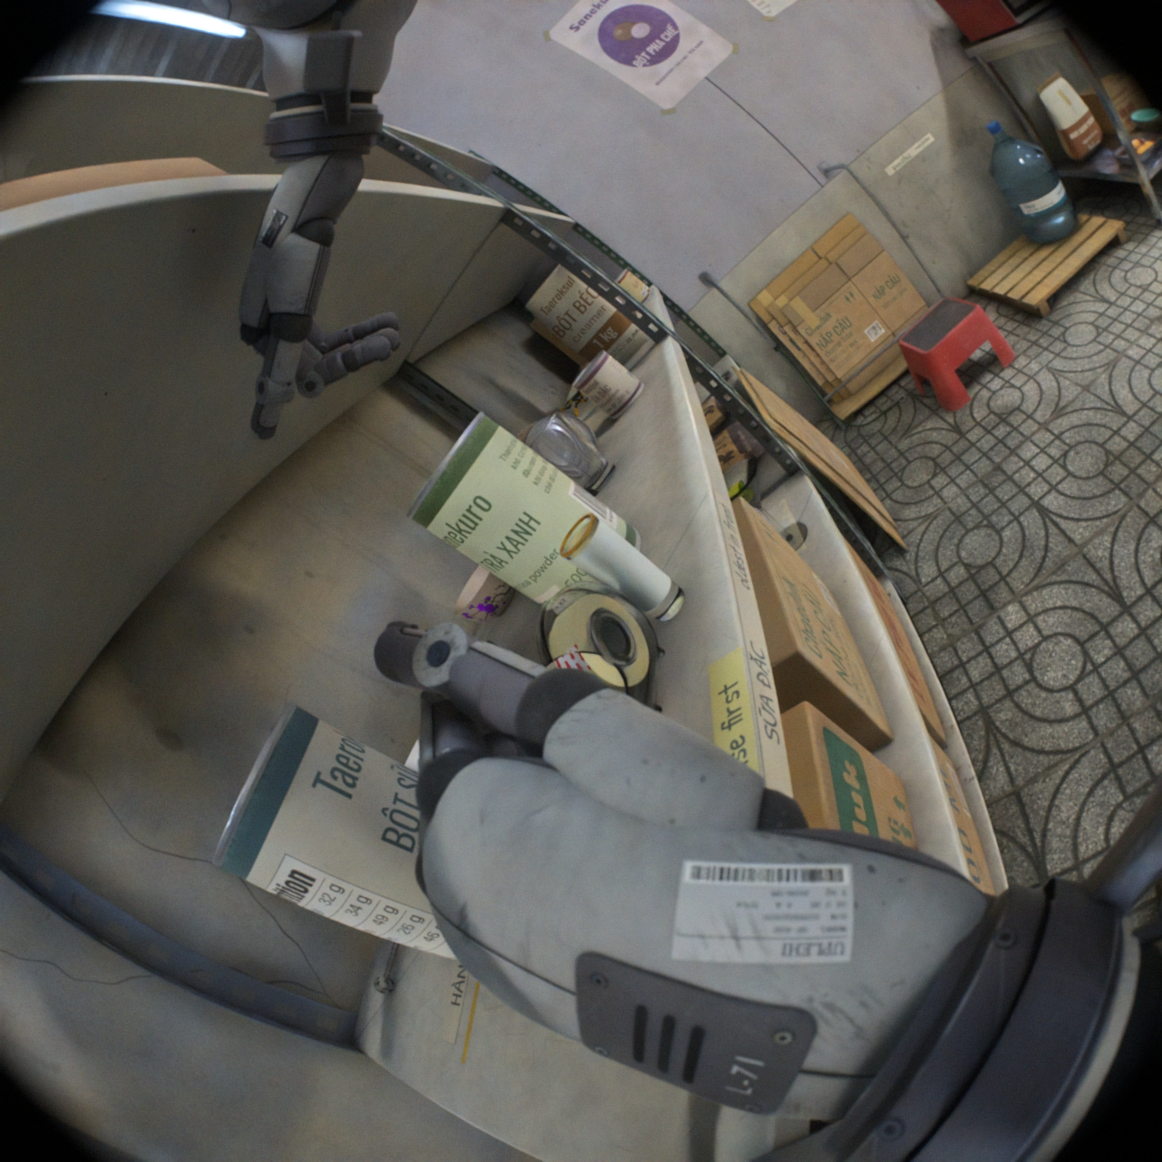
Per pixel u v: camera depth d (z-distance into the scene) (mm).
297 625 529
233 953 282
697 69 1031
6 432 114
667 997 55
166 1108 137
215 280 216
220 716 407
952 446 1189
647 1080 117
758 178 1291
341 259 356
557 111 1204
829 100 1012
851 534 1036
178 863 298
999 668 791
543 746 99
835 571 722
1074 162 717
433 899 88
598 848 71
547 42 1004
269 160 478
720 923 56
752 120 1139
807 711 357
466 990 226
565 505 361
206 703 403
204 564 476
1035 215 885
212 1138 142
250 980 262
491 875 76
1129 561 582
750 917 55
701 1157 79
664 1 842
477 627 686
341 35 80
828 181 1237
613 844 71
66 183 88
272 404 227
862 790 347
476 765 94
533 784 85
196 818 334
